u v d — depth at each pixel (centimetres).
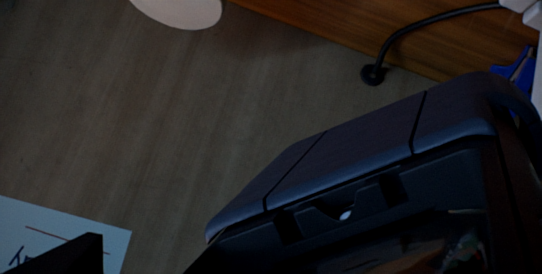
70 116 59.4
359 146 9.7
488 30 60.7
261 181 10.4
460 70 66.6
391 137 9.2
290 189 8.8
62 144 58.4
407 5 60.8
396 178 8.4
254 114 63.4
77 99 60.1
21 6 62.1
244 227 8.7
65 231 55.8
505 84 11.2
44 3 62.7
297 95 65.1
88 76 61.1
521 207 5.6
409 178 7.9
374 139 9.7
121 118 60.4
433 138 8.2
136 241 56.8
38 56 60.7
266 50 66.1
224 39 65.5
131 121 60.5
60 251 6.7
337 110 65.4
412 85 68.3
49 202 56.4
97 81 61.1
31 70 60.1
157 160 59.7
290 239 8.6
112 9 64.0
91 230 56.3
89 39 62.4
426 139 8.3
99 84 61.1
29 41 61.1
